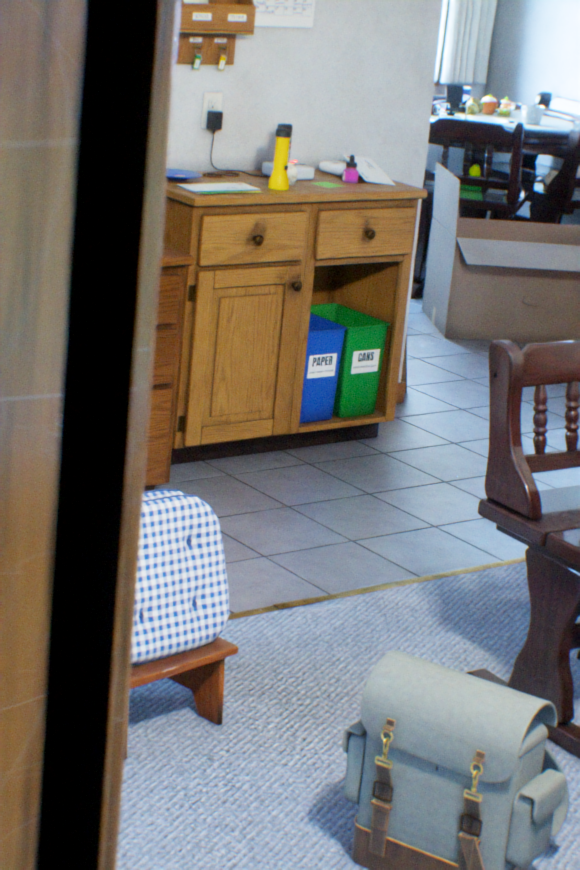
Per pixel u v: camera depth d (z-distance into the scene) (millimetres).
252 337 5707
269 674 4352
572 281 7724
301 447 6079
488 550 5302
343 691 4299
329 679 4356
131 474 382
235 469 5797
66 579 350
